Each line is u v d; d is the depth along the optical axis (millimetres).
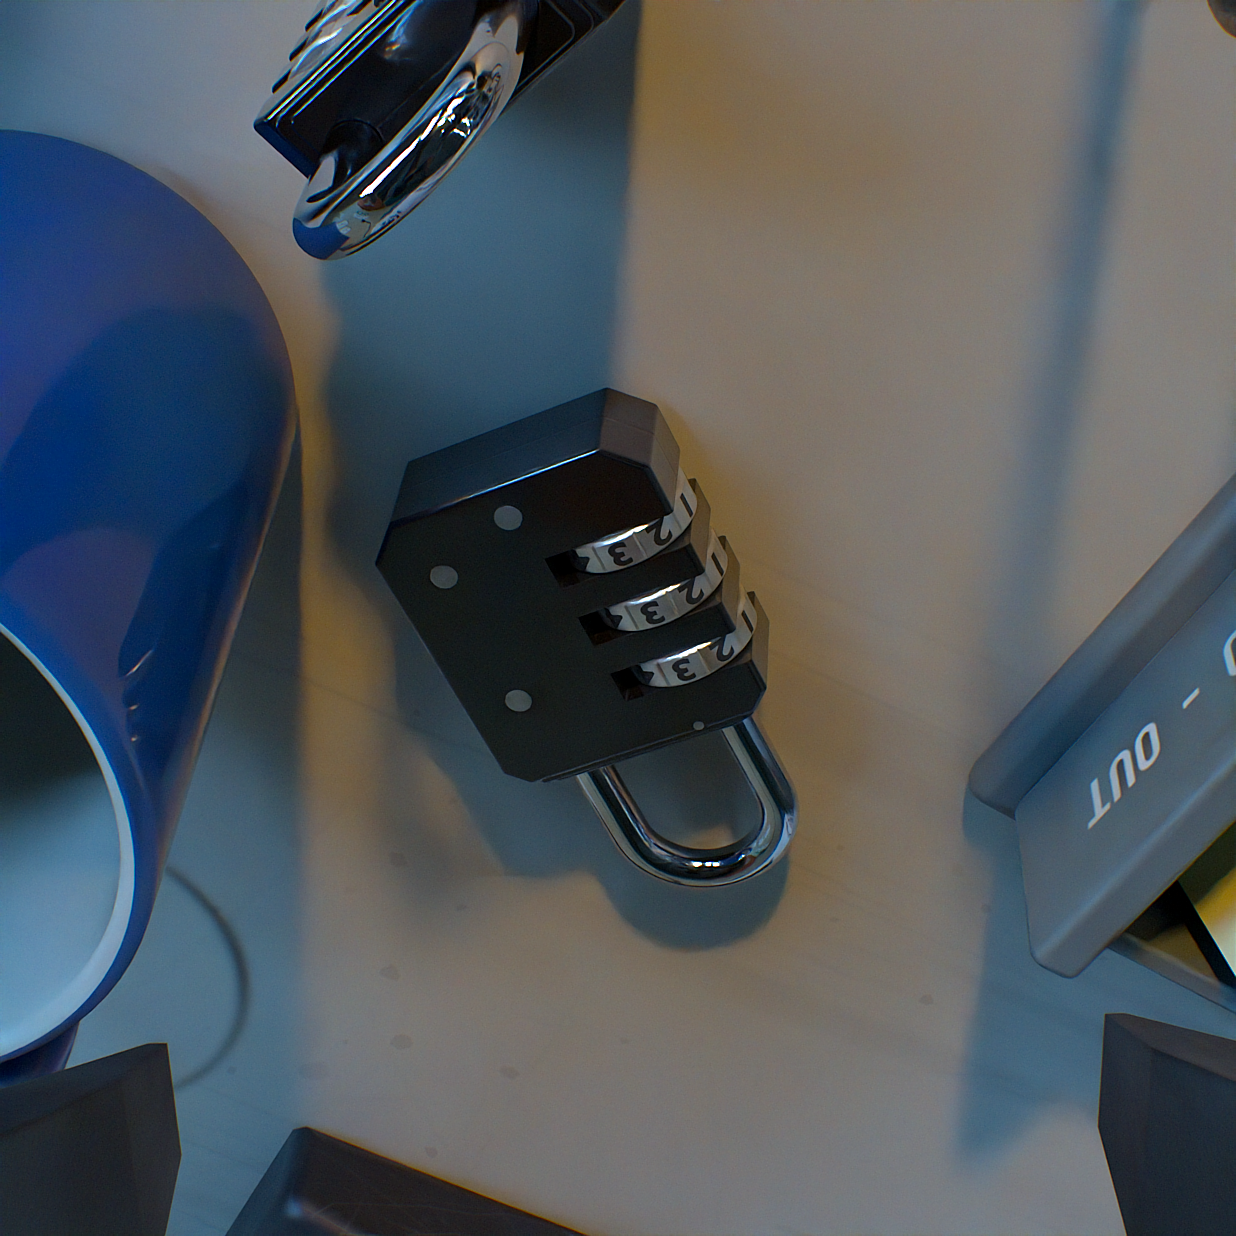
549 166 286
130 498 240
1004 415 302
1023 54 273
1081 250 287
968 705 330
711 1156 388
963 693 328
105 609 226
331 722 339
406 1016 373
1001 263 289
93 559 228
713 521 315
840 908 353
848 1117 380
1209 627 301
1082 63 273
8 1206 135
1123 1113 163
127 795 224
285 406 295
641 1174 392
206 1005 375
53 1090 150
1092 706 318
